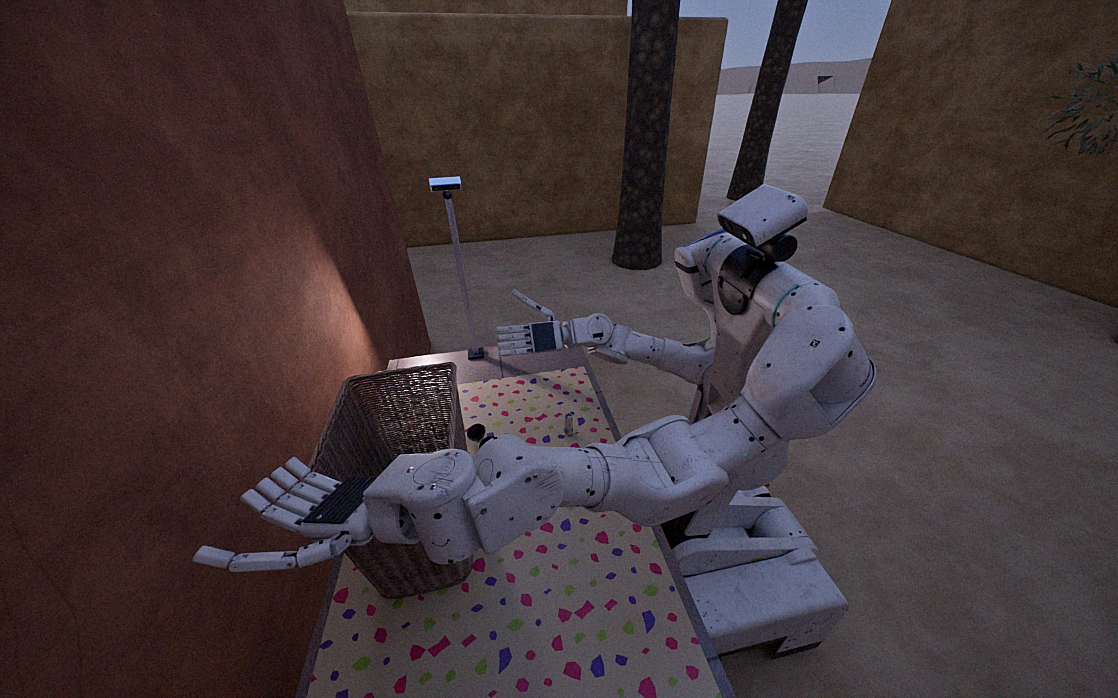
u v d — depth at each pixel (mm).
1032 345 2852
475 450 1123
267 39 1084
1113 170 3213
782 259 683
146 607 533
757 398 580
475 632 749
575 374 1410
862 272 3971
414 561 724
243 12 980
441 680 690
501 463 445
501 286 3816
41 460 437
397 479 420
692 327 3128
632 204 3823
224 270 781
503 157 4477
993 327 3064
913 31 4490
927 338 2948
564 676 692
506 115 4261
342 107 1650
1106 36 3157
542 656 717
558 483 446
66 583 445
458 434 783
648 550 876
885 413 2294
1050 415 2262
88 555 471
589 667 702
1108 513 1751
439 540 409
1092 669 1292
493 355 1519
